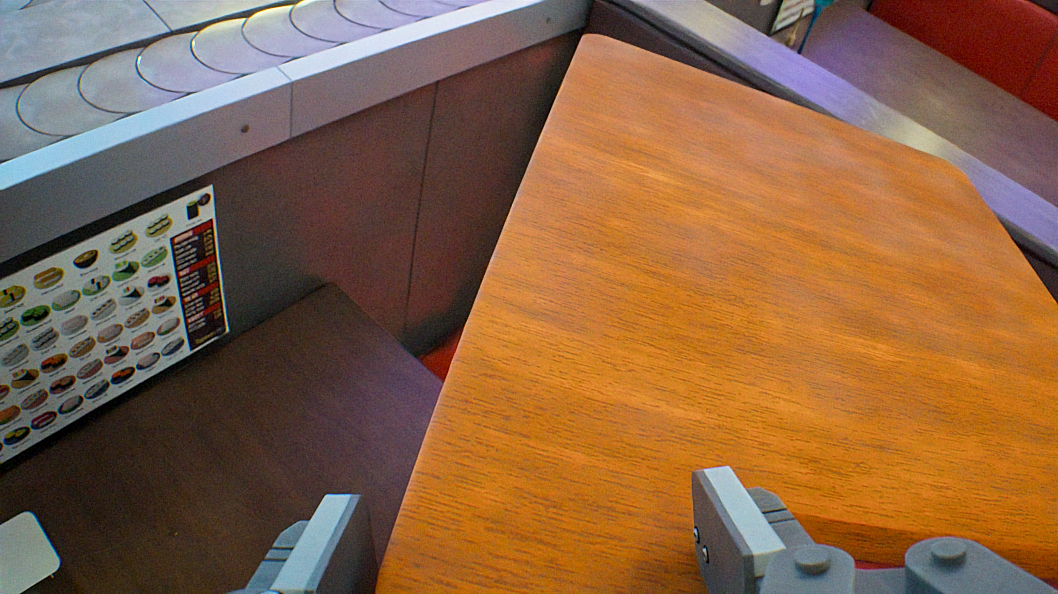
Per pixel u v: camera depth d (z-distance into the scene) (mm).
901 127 973
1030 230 864
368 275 947
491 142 1059
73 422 574
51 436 553
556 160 254
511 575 114
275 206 726
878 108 997
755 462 162
